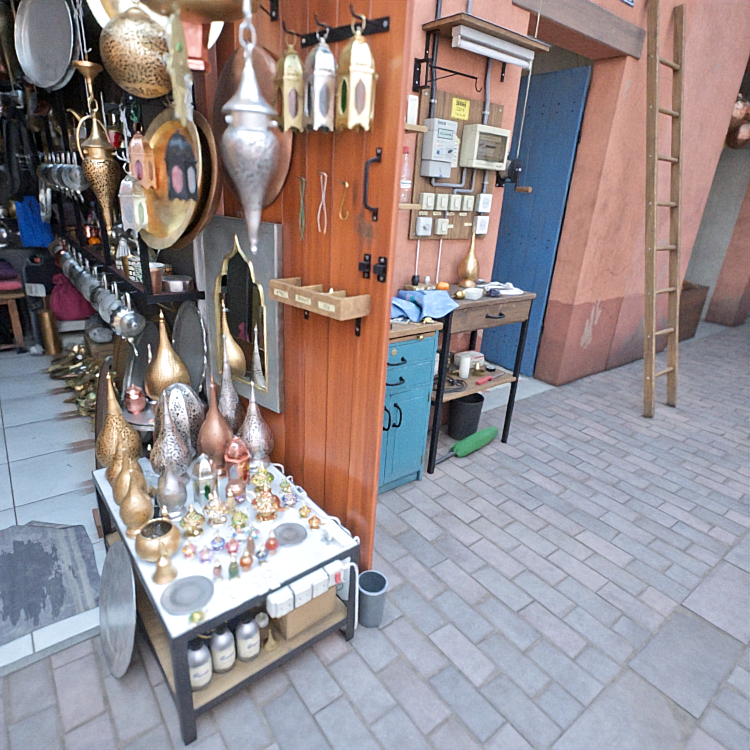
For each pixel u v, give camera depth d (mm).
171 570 1192
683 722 1308
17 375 3175
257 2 986
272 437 1661
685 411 3299
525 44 2036
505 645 1495
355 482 1516
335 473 1575
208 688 1209
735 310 5695
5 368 3268
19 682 1297
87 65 1508
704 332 5433
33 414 2689
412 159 2114
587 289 3396
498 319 2295
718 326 5755
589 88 3299
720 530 2094
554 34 2534
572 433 2881
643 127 3164
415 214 2203
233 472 1604
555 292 3444
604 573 1808
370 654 1436
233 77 1386
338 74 1062
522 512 2130
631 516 2151
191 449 1635
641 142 3208
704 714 1332
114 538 1682
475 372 2541
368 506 1500
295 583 1223
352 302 1243
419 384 2082
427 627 1538
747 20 3557
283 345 1606
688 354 4591
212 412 1581
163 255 2238
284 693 1313
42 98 2524
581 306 3421
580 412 3174
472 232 2470
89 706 1250
